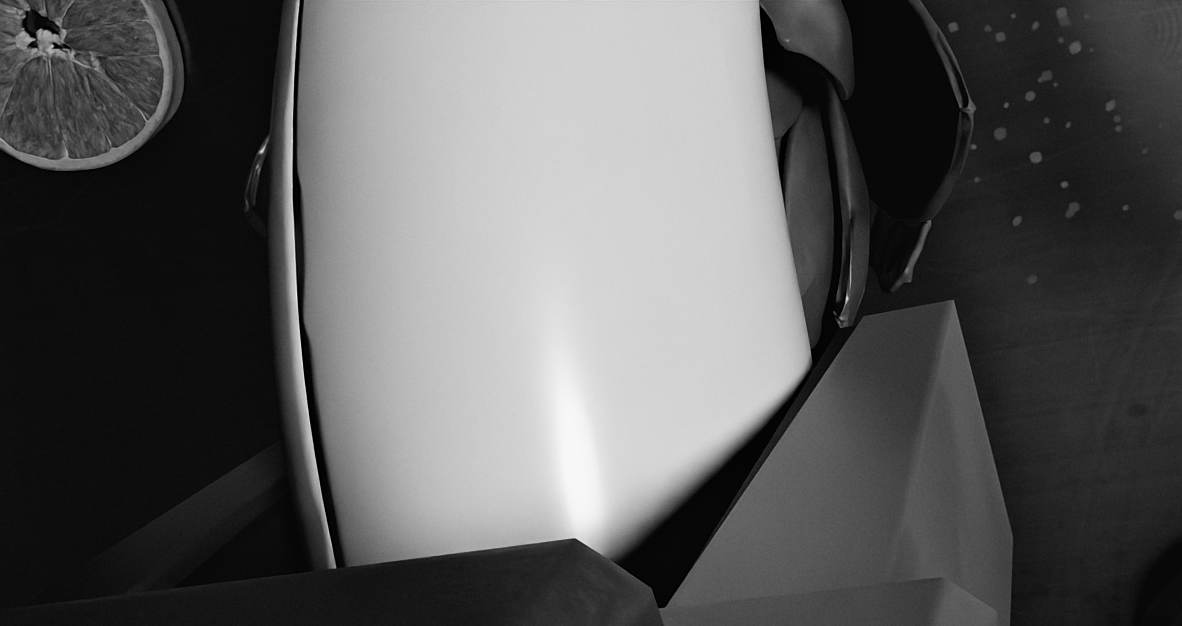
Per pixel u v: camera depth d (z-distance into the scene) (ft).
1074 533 1.157
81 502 1.386
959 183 1.043
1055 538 1.163
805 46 0.713
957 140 0.788
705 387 0.279
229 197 1.187
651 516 0.269
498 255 0.270
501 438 0.266
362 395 0.277
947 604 0.166
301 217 0.294
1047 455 1.130
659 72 0.288
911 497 0.223
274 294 0.306
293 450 0.300
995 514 0.306
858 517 0.219
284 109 0.305
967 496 0.275
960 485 0.270
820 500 0.229
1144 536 1.144
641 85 0.285
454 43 0.279
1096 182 1.019
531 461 0.266
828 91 0.824
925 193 0.839
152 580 0.292
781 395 0.292
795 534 0.220
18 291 1.282
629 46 0.286
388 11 0.286
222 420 1.298
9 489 1.400
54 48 1.155
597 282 0.272
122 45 1.129
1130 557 1.156
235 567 0.304
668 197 0.282
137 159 1.189
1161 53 0.967
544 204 0.272
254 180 0.868
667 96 0.288
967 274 1.074
